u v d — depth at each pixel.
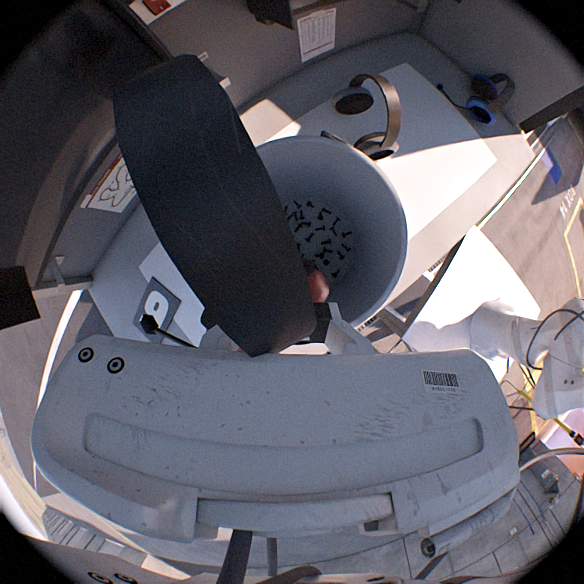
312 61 0.459
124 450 0.050
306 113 0.497
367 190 0.343
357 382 0.082
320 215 0.511
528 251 1.351
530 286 1.386
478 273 0.552
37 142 0.132
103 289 0.614
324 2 0.196
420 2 0.232
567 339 0.223
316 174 0.393
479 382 0.080
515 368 1.487
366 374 0.085
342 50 0.452
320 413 0.071
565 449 0.057
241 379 0.079
